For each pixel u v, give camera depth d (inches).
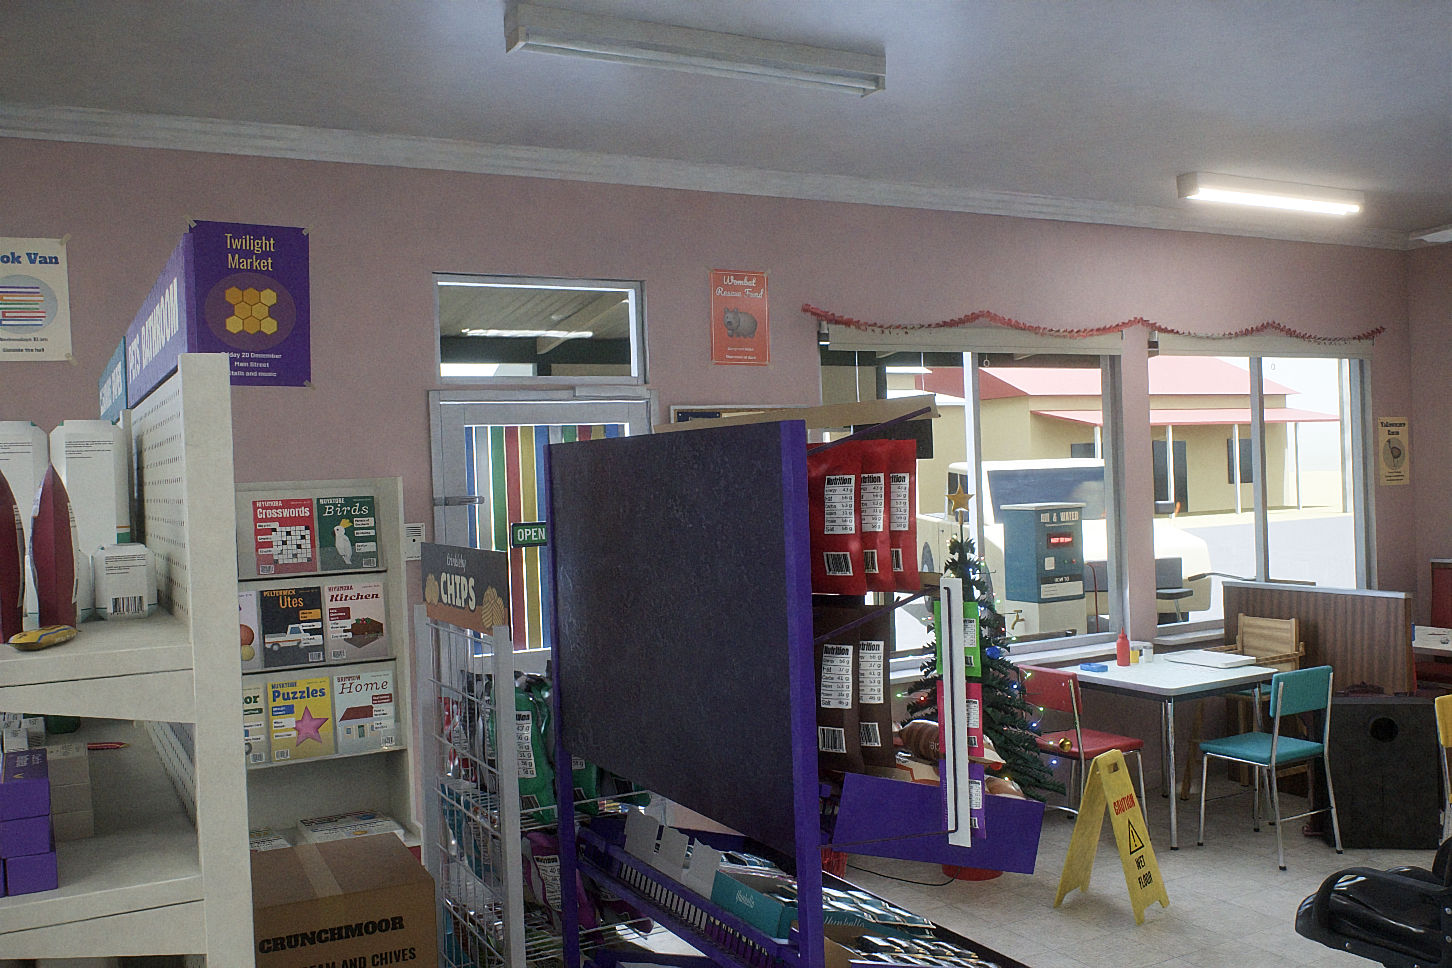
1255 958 176.31
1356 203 259.50
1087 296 262.95
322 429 189.59
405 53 155.60
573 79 168.58
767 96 179.64
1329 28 158.04
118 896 50.58
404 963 99.22
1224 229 281.79
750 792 69.85
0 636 54.32
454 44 153.11
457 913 113.40
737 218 223.70
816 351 231.21
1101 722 263.56
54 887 50.63
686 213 218.94
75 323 173.90
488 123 187.90
